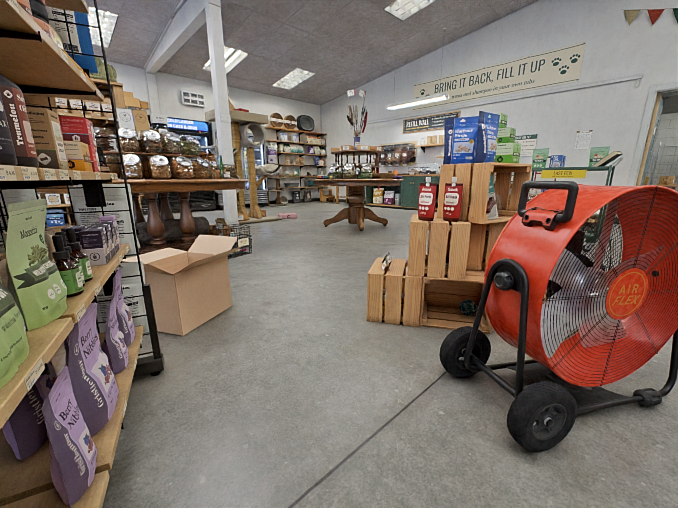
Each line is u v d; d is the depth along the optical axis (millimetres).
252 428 972
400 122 8074
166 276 1476
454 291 1822
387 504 745
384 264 1699
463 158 1555
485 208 1425
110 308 857
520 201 987
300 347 1437
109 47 5827
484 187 1412
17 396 337
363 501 752
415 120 7733
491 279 1015
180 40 5293
